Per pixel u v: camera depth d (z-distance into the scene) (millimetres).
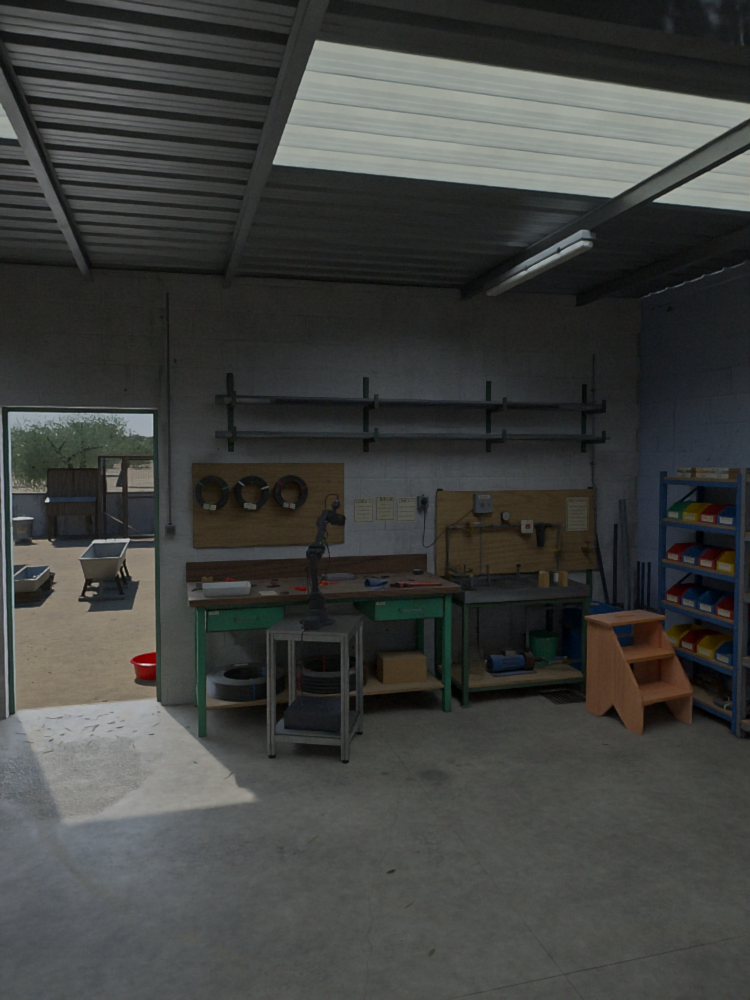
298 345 5367
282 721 4484
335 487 5467
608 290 5527
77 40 2277
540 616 6001
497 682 5264
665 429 5853
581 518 5998
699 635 5218
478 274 5279
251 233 4316
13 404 4868
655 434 5975
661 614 5363
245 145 3089
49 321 4906
